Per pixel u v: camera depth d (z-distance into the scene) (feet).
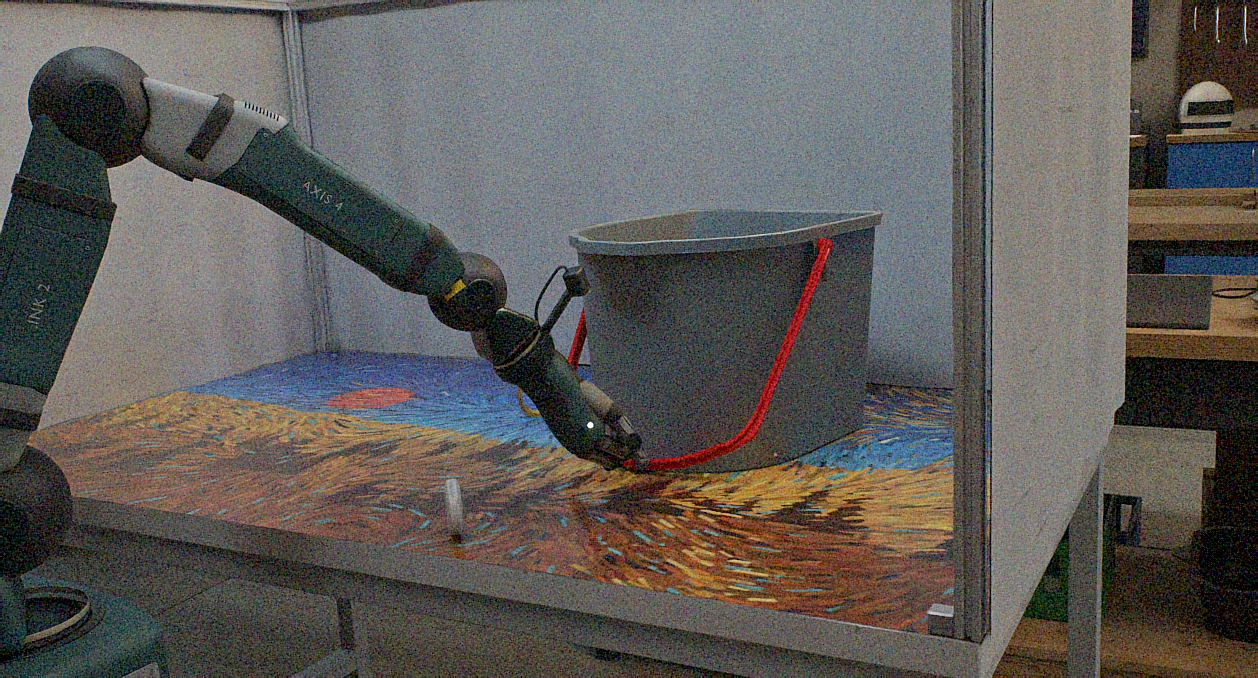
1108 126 4.183
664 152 5.868
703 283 4.168
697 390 4.264
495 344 3.713
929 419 4.902
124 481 4.639
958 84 2.678
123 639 3.221
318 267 6.984
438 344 6.755
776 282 4.243
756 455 4.348
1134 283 7.282
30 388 3.100
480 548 3.713
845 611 3.116
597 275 4.327
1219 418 6.125
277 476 4.596
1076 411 3.850
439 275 3.601
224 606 9.886
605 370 4.465
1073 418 3.815
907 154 5.285
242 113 3.272
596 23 5.894
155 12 6.031
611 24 5.860
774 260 4.220
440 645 8.935
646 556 3.572
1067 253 3.630
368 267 3.535
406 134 6.577
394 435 5.103
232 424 5.445
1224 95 19.613
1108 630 6.864
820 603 3.174
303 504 4.238
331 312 7.094
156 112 3.175
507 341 3.727
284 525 4.026
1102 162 4.154
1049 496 3.355
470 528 3.898
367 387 6.057
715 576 3.393
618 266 4.228
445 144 6.488
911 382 5.468
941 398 5.228
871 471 4.265
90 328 5.767
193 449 5.052
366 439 5.063
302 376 6.408
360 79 6.667
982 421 2.811
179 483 4.573
